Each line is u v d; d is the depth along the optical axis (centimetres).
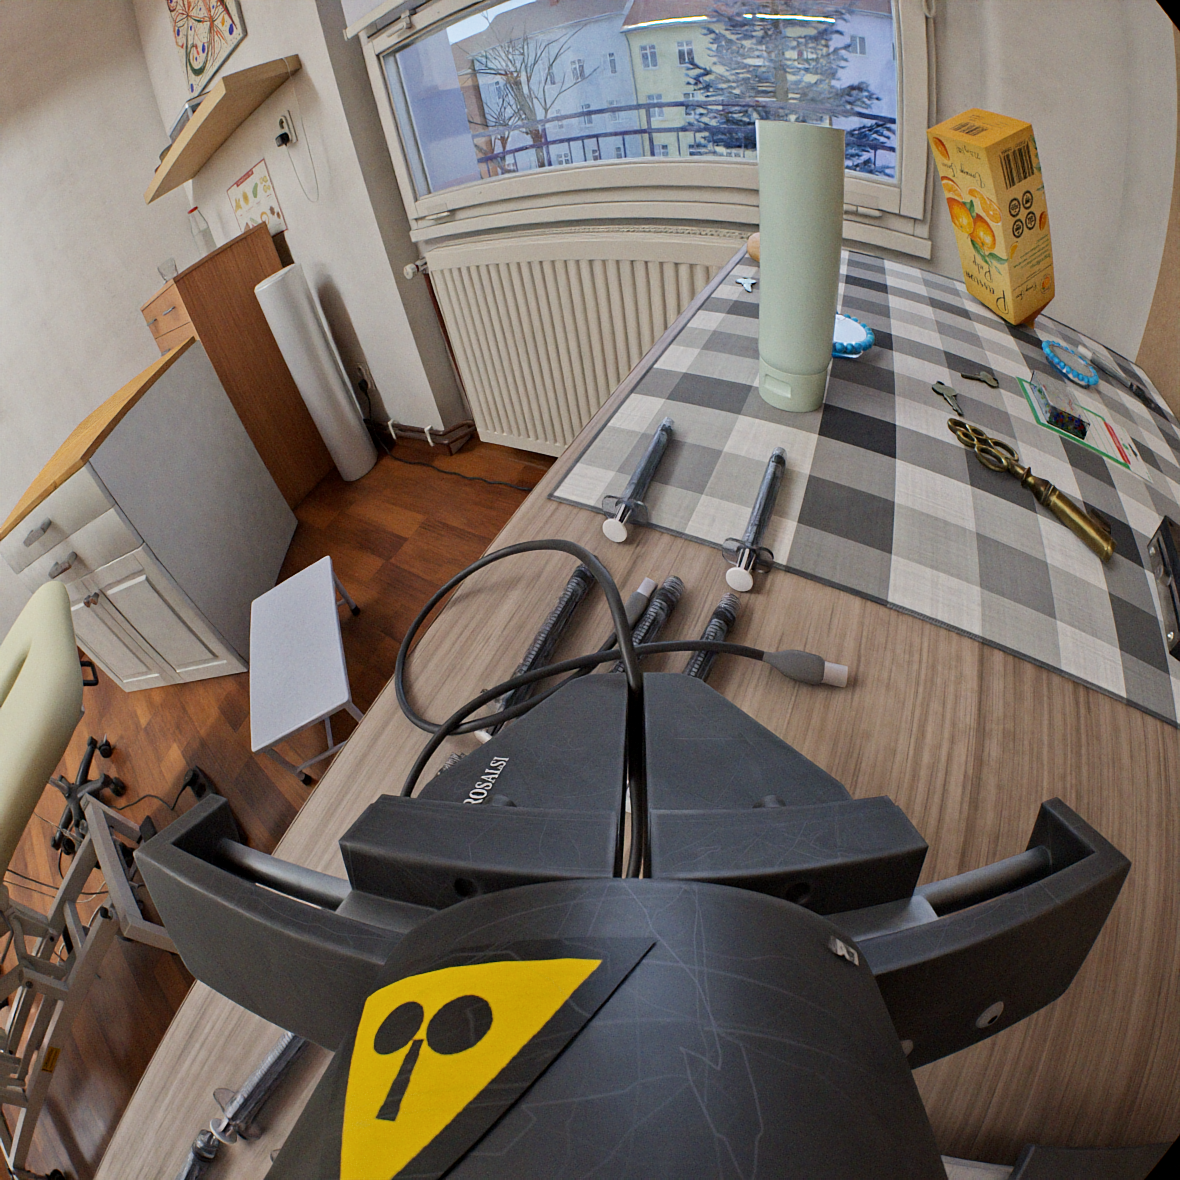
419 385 154.5
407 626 125.5
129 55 67.2
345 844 5.0
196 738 113.1
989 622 16.6
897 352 31.6
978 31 25.9
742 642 19.1
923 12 28.7
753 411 28.6
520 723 10.2
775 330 24.9
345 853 5.1
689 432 28.1
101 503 76.8
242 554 131.1
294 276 123.3
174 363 100.5
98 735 119.4
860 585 19.4
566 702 11.2
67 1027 39.2
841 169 17.2
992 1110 5.5
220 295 118.6
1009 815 11.8
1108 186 24.8
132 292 132.6
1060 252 39.8
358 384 165.6
